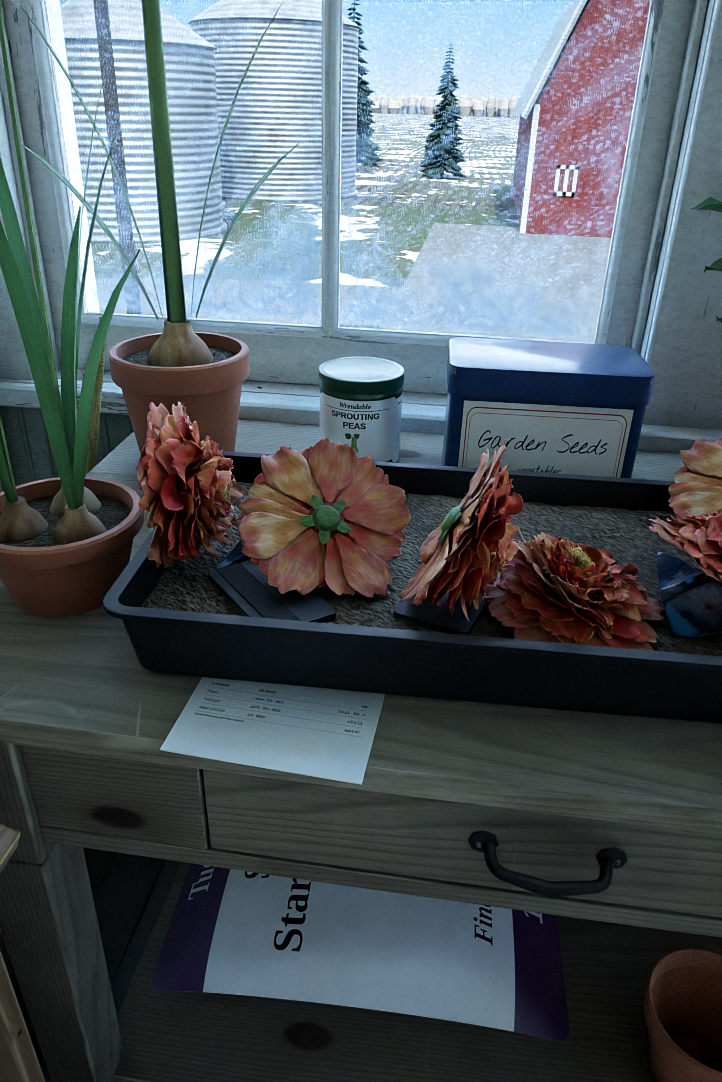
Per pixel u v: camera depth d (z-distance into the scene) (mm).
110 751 491
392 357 1006
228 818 564
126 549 607
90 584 589
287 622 492
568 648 476
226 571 574
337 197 932
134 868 1277
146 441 516
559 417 759
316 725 500
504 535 501
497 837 534
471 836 535
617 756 484
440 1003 832
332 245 954
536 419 762
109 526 607
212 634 508
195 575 579
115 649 565
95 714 505
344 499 581
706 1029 850
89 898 708
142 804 569
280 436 933
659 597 570
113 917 1198
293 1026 871
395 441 845
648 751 488
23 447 1092
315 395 1006
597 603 539
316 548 559
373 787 473
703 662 467
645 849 520
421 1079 826
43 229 991
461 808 525
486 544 500
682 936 979
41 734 494
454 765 474
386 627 528
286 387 1031
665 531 530
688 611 518
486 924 882
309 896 892
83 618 597
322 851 567
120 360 748
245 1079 822
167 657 526
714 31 749
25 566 552
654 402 930
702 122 786
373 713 511
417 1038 863
